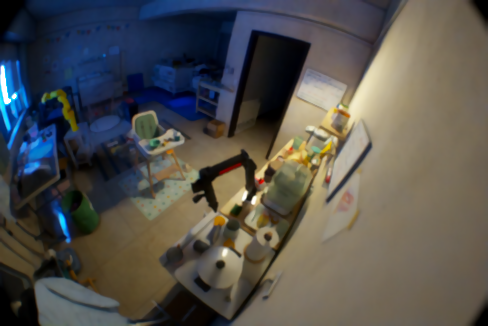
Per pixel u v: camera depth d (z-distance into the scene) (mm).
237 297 648
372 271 145
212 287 572
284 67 4071
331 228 392
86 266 911
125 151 2306
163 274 1224
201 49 5821
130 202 1695
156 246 1420
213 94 3505
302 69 2008
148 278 1138
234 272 618
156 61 4545
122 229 1408
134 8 2519
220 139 3238
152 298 1002
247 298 694
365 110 720
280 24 1800
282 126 2616
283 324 227
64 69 1960
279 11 1608
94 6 1460
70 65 2069
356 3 1010
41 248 636
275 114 5153
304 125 2401
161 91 4710
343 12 1172
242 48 2294
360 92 1217
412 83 240
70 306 155
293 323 204
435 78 139
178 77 4095
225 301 619
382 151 321
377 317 80
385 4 747
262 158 3077
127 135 2309
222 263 602
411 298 61
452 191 77
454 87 87
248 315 451
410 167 180
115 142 2390
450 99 99
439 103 128
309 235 555
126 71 3822
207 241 858
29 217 654
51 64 1497
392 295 86
